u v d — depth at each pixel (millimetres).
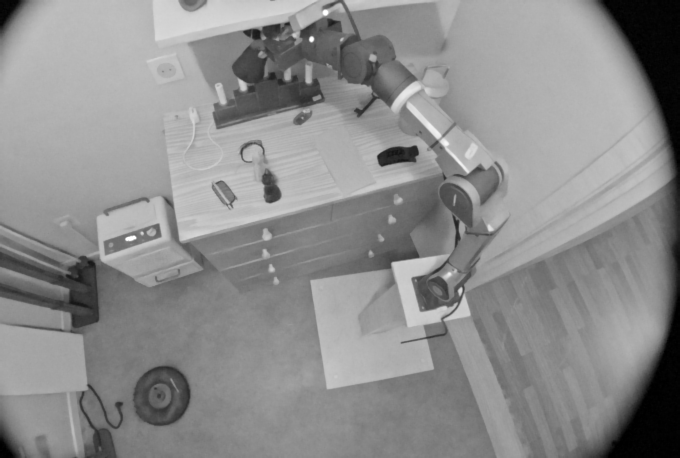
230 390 1470
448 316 740
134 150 1095
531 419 1418
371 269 1697
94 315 1579
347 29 907
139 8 681
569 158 717
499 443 1378
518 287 1667
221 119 952
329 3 477
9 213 1151
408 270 823
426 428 1414
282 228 984
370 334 1553
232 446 1379
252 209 866
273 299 1632
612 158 596
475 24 879
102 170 1130
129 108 930
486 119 966
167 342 1545
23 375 1114
